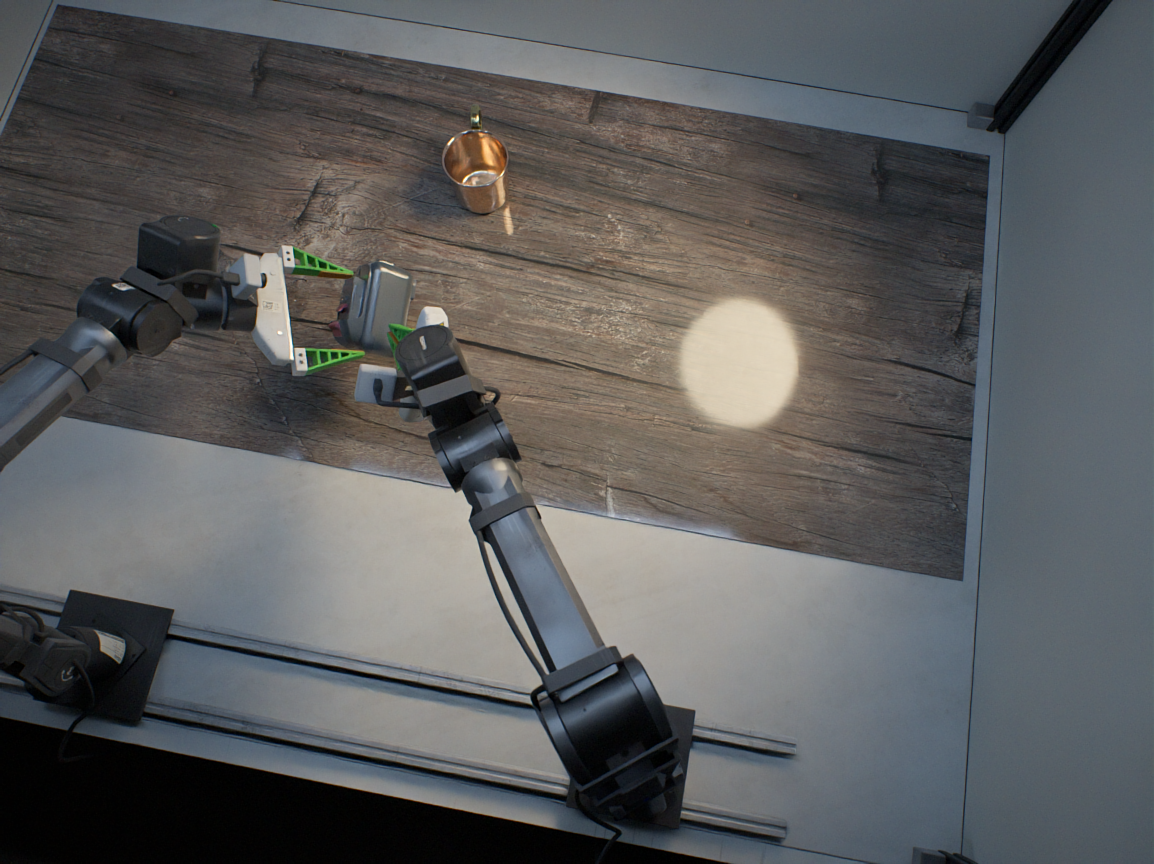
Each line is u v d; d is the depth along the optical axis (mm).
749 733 984
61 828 1716
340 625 1032
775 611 1042
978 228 1184
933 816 981
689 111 1230
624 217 1182
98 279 780
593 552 1059
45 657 825
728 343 1133
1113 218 889
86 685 896
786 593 1048
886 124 1231
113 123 1215
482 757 993
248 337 1129
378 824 1725
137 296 775
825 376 1122
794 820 978
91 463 1083
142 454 1087
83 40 1253
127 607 1009
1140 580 737
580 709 585
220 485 1077
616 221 1181
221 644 1025
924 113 1237
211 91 1231
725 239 1175
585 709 585
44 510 1066
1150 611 717
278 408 1103
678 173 1202
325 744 976
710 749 998
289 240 1168
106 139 1208
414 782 988
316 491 1076
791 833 975
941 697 1017
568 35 1238
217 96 1229
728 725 988
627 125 1222
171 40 1254
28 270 1152
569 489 1078
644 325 1139
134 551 1054
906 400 1114
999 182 1207
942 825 978
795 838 973
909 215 1188
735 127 1223
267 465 1085
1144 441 768
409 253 1164
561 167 1203
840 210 1189
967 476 1088
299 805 1733
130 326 765
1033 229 1078
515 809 981
